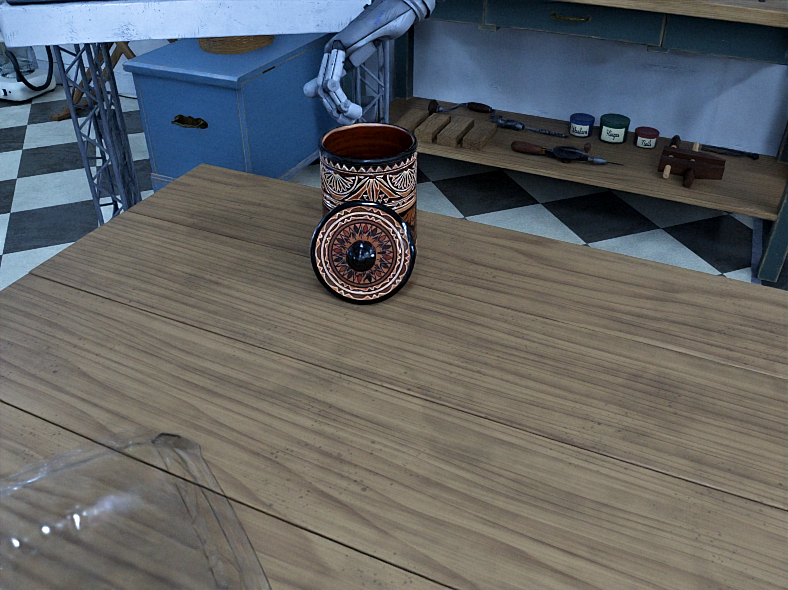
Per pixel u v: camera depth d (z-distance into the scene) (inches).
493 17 80.98
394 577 18.30
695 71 92.96
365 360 25.55
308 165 109.87
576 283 29.75
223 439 22.30
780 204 79.22
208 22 32.77
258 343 26.32
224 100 85.09
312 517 19.86
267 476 21.07
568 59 99.25
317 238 27.72
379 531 19.48
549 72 101.39
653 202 100.28
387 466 21.43
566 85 101.36
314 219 34.23
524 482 20.93
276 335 26.72
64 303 28.36
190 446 22.04
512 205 99.15
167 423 22.85
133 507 20.06
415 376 24.84
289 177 97.80
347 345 26.25
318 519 19.80
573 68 99.63
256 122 87.70
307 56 94.90
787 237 79.80
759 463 21.50
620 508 20.13
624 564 18.61
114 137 50.63
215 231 33.24
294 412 23.33
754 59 72.06
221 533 19.37
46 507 19.99
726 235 92.64
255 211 34.89
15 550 18.78
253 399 23.82
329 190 28.40
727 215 97.27
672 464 21.50
